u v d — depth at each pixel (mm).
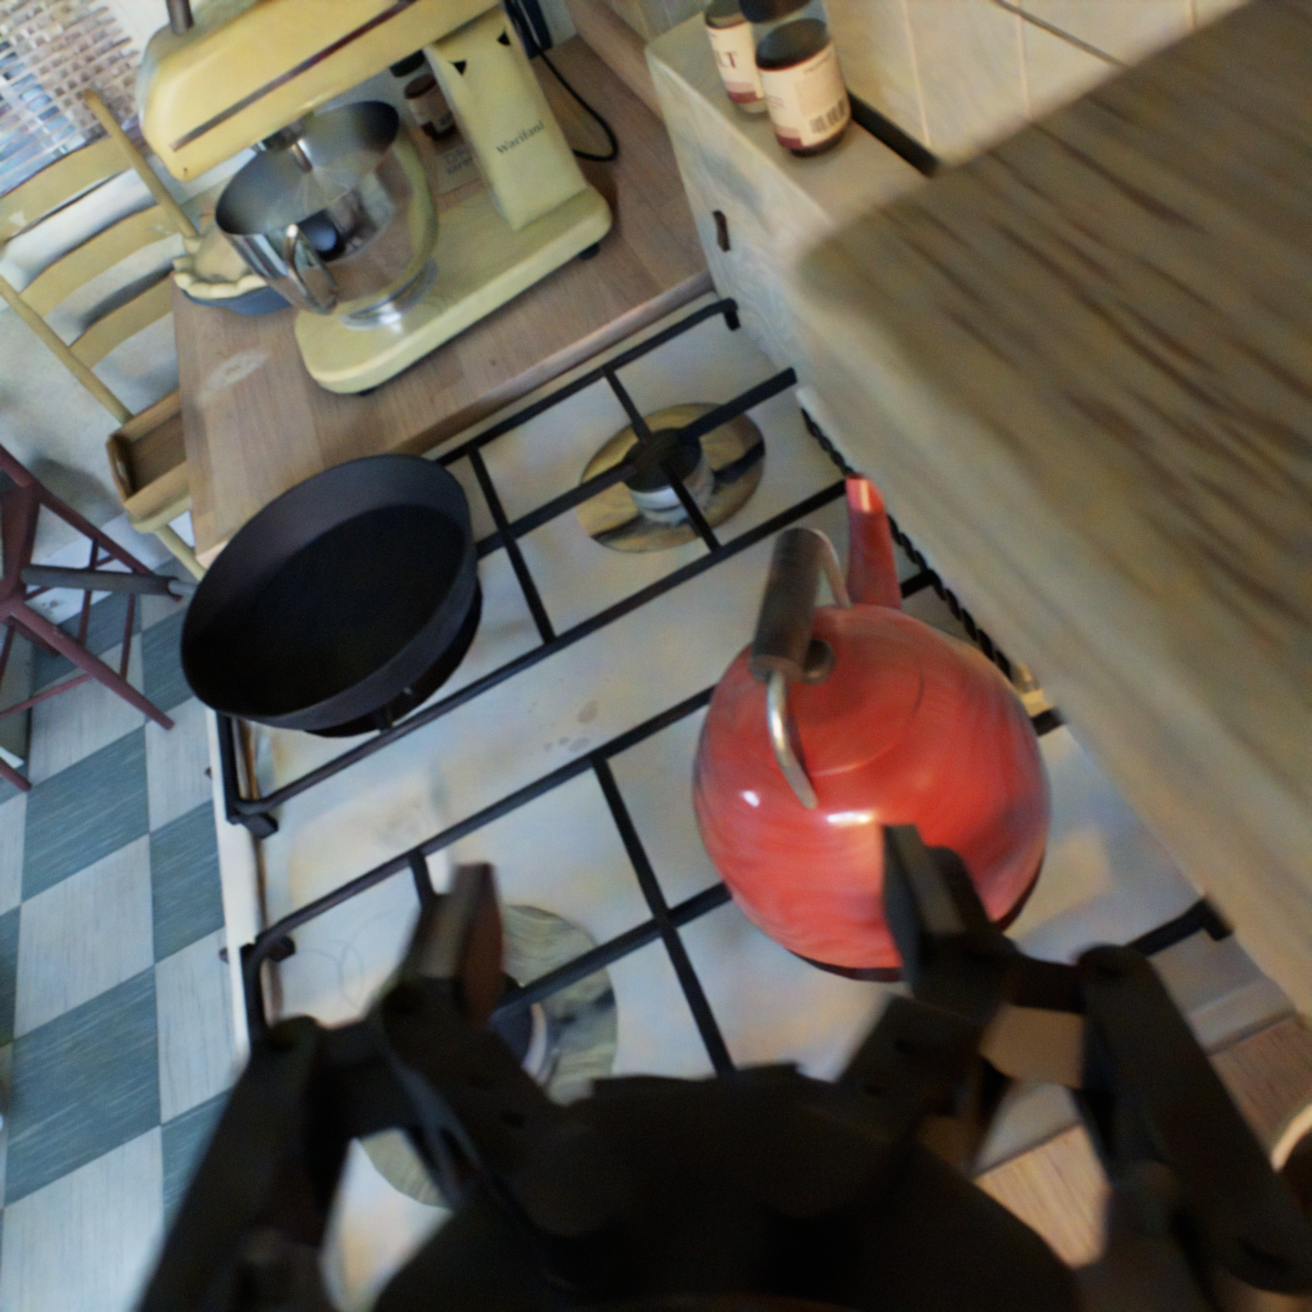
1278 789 56
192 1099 1796
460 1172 159
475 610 899
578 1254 124
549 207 1086
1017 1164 511
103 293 2264
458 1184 160
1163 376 72
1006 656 656
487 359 1053
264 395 1169
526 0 1718
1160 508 67
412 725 812
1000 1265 123
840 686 523
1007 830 534
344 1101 173
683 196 1092
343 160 1116
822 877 531
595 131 1237
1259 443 67
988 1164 532
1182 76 89
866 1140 131
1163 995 158
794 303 97
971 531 81
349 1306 616
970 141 571
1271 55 87
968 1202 131
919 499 91
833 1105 140
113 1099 1854
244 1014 741
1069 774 640
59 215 2086
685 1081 156
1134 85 91
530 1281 129
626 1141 146
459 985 185
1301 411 67
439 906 210
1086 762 640
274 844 837
